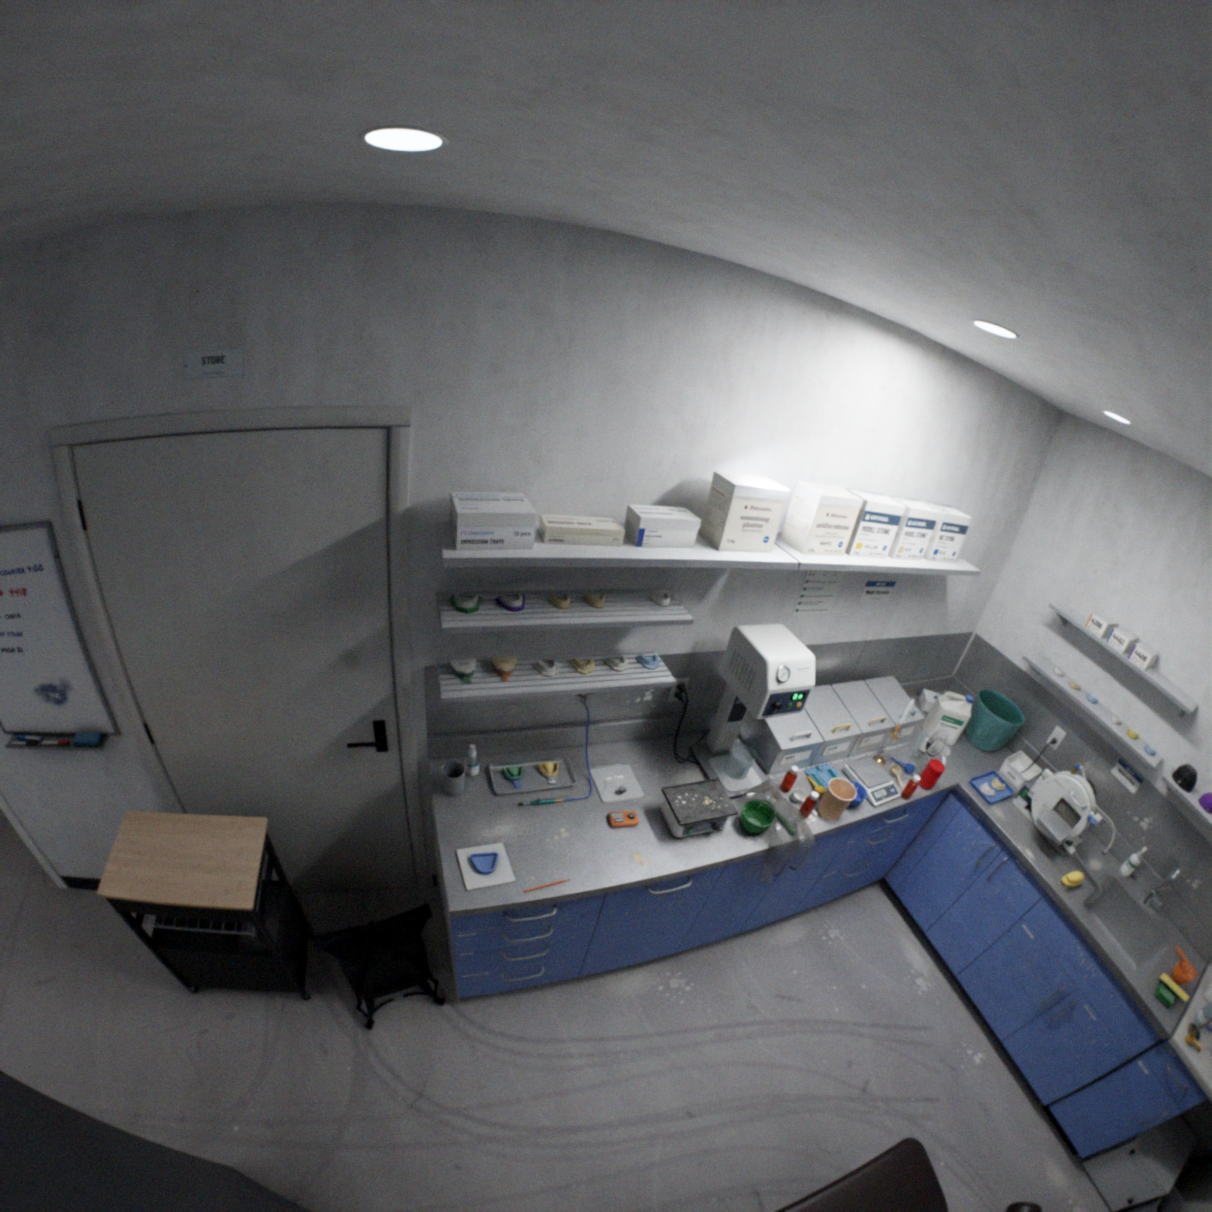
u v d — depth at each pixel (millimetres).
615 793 1892
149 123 334
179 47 206
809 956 2248
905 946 2293
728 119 415
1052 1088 1320
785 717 2133
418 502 1428
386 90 390
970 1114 1442
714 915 2011
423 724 1831
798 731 2087
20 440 901
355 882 2188
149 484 1131
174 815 1465
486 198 940
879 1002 2015
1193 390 588
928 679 2741
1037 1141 1229
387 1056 1604
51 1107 420
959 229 514
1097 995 1292
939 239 586
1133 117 139
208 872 1336
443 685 1592
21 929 1382
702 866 1671
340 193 867
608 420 1472
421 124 505
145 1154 572
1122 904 1555
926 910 2270
